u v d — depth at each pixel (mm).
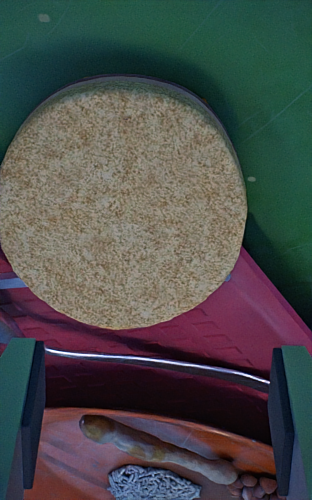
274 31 349
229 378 527
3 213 369
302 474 228
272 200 422
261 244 447
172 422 527
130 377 554
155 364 518
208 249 372
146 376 550
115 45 367
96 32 364
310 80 364
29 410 244
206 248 372
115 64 375
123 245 373
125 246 373
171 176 364
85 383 570
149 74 376
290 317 442
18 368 256
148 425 582
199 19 350
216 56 363
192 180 364
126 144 360
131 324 383
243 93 375
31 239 373
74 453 632
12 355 260
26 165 363
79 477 662
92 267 376
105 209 368
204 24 352
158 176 364
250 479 603
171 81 377
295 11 340
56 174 364
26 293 502
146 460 572
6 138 420
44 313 515
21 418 241
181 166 362
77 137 360
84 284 378
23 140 360
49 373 568
